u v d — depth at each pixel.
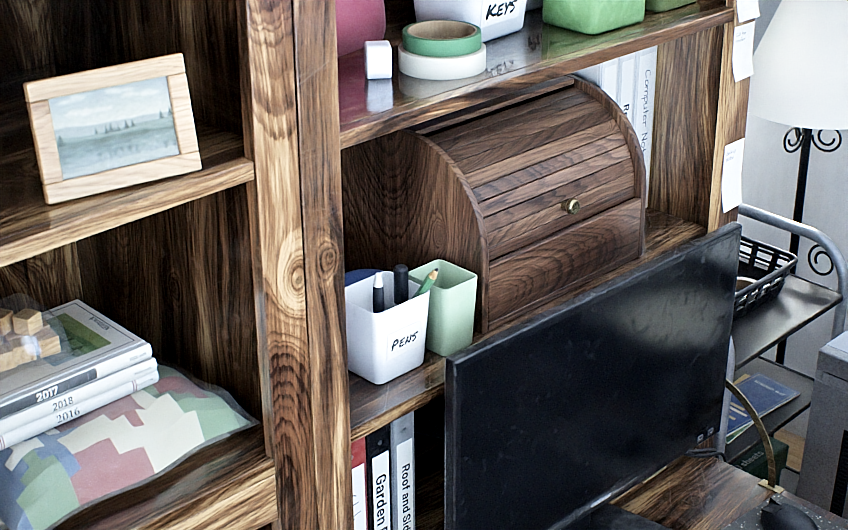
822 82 2.415
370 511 1.658
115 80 1.187
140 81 1.206
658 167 2.010
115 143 1.203
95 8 1.465
